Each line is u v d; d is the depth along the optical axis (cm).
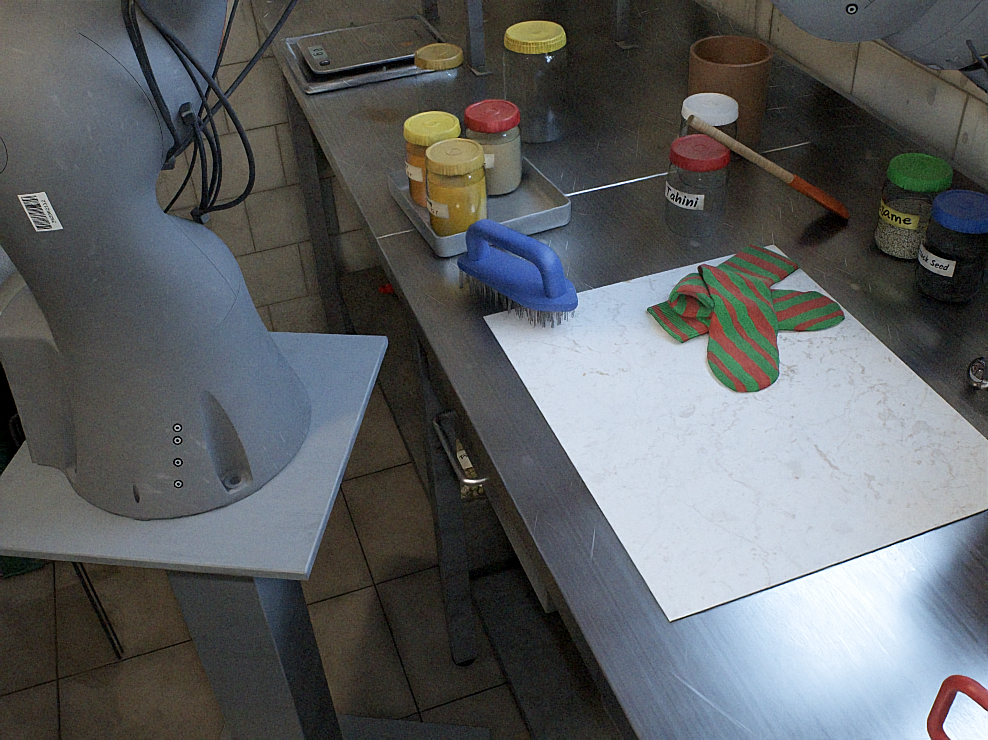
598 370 103.0
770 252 117.0
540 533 86.6
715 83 132.0
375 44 170.3
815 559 82.6
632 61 165.3
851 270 115.4
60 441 93.2
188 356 84.7
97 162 70.4
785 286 113.0
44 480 94.6
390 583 195.0
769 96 147.4
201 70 69.7
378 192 134.5
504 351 106.2
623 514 87.5
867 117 127.4
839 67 132.4
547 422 97.6
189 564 86.0
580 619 79.4
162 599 194.2
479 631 185.4
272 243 234.6
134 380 84.1
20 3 68.3
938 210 105.2
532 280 109.5
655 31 175.3
